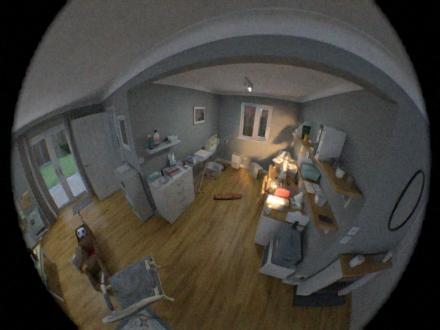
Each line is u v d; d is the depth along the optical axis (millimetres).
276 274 1042
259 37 387
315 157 942
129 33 329
